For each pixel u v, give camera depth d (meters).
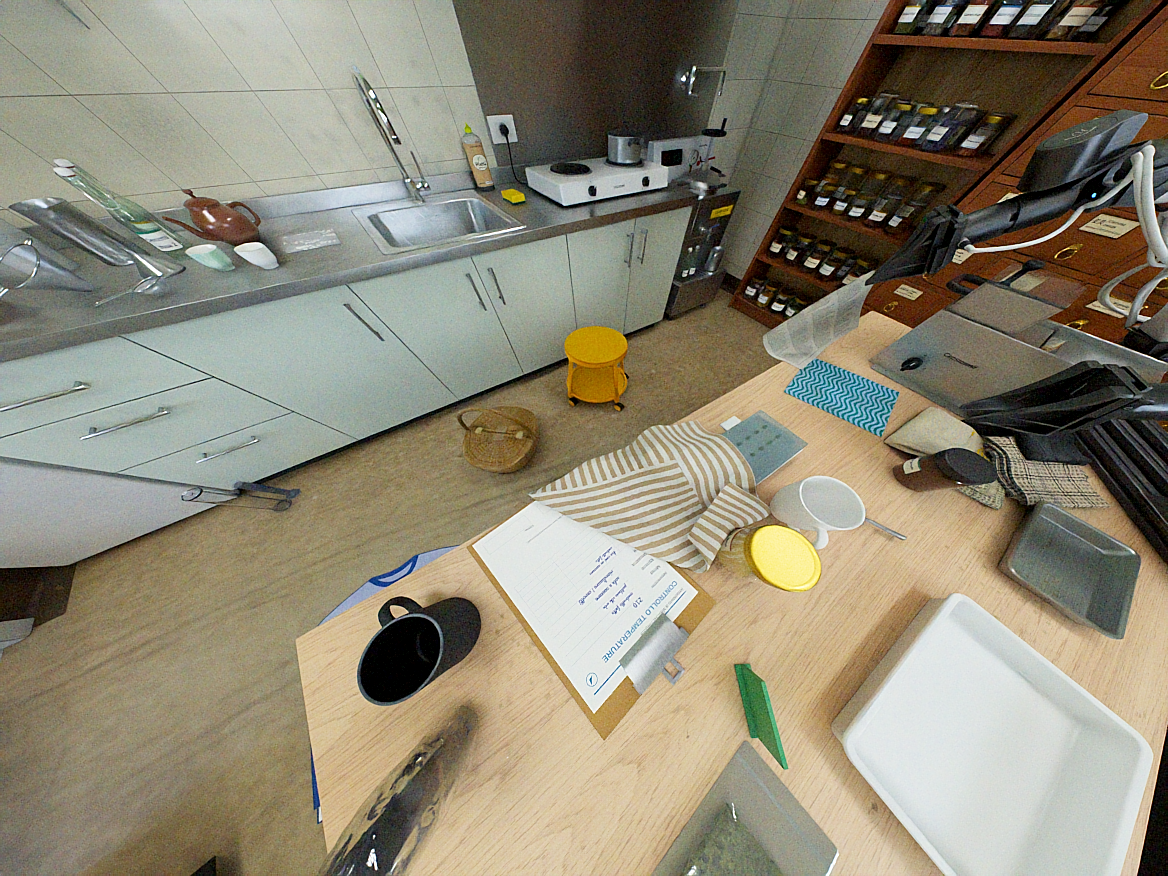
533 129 1.173
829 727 0.307
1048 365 0.461
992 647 0.349
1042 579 0.398
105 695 0.886
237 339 0.794
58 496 0.861
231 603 1.033
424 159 1.072
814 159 1.407
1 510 0.812
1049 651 0.352
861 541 0.422
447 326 1.115
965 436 0.507
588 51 1.078
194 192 0.860
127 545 1.133
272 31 0.735
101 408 0.759
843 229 1.636
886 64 1.182
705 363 1.867
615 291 1.480
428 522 1.221
